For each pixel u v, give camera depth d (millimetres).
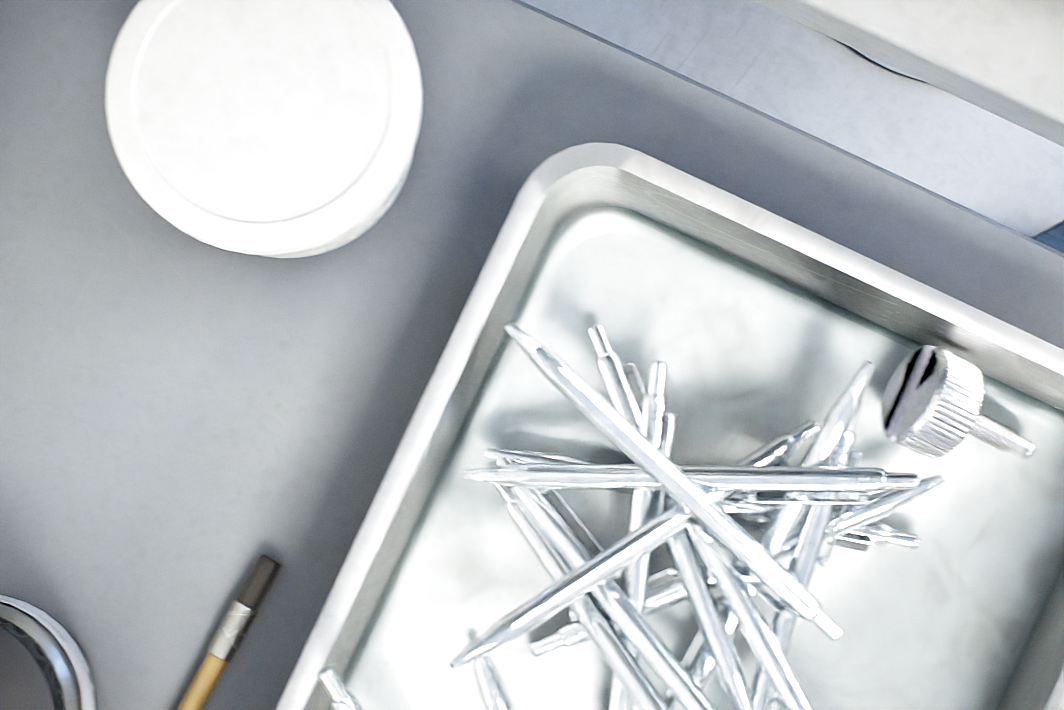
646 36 1128
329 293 770
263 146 687
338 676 752
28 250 771
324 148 687
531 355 721
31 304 770
